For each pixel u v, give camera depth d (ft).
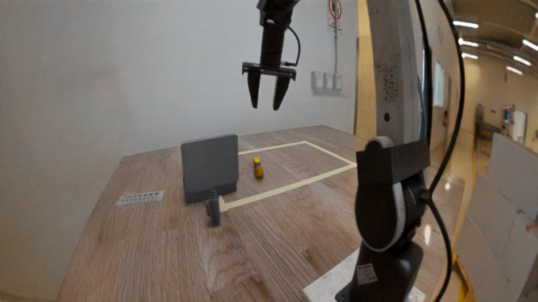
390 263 0.561
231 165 1.640
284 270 0.994
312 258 1.062
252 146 3.003
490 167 2.329
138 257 0.964
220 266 1.006
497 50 15.491
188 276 0.919
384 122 0.568
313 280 0.923
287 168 2.247
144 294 0.758
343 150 2.848
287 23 1.410
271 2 1.270
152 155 2.647
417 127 0.552
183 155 1.403
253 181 1.954
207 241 1.178
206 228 1.293
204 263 1.014
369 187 0.585
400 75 0.491
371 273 0.619
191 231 1.251
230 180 1.665
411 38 0.506
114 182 1.803
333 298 0.772
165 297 0.777
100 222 1.162
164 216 1.371
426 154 0.577
